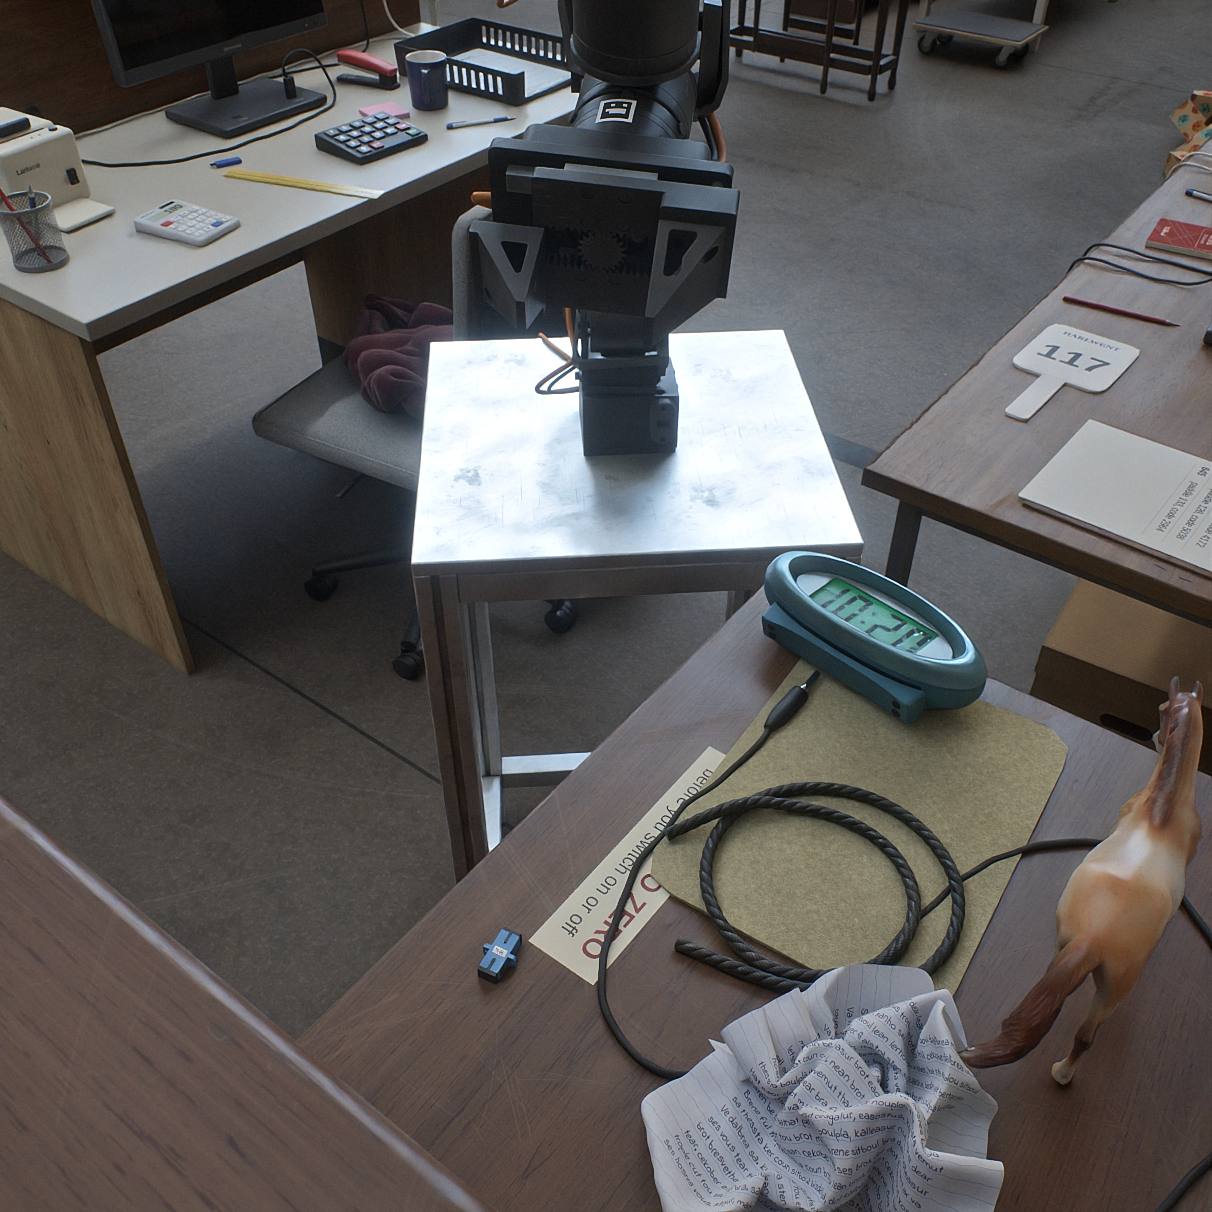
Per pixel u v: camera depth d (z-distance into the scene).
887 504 2.613
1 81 2.135
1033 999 0.594
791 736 0.845
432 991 0.697
